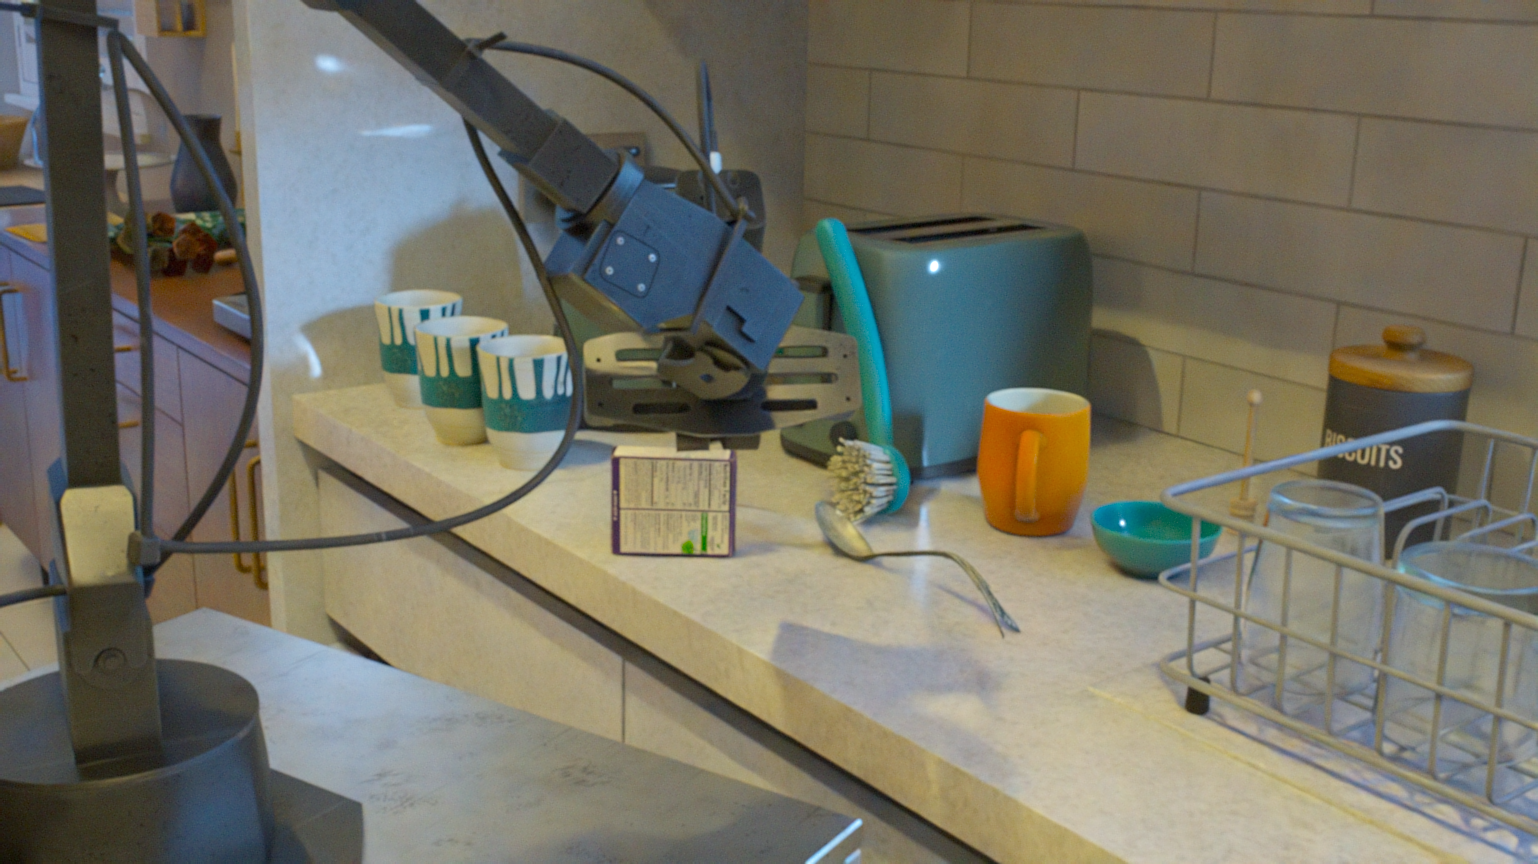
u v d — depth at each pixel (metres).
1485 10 1.211
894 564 1.159
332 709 0.907
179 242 2.702
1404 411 1.161
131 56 0.601
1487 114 1.222
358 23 0.681
